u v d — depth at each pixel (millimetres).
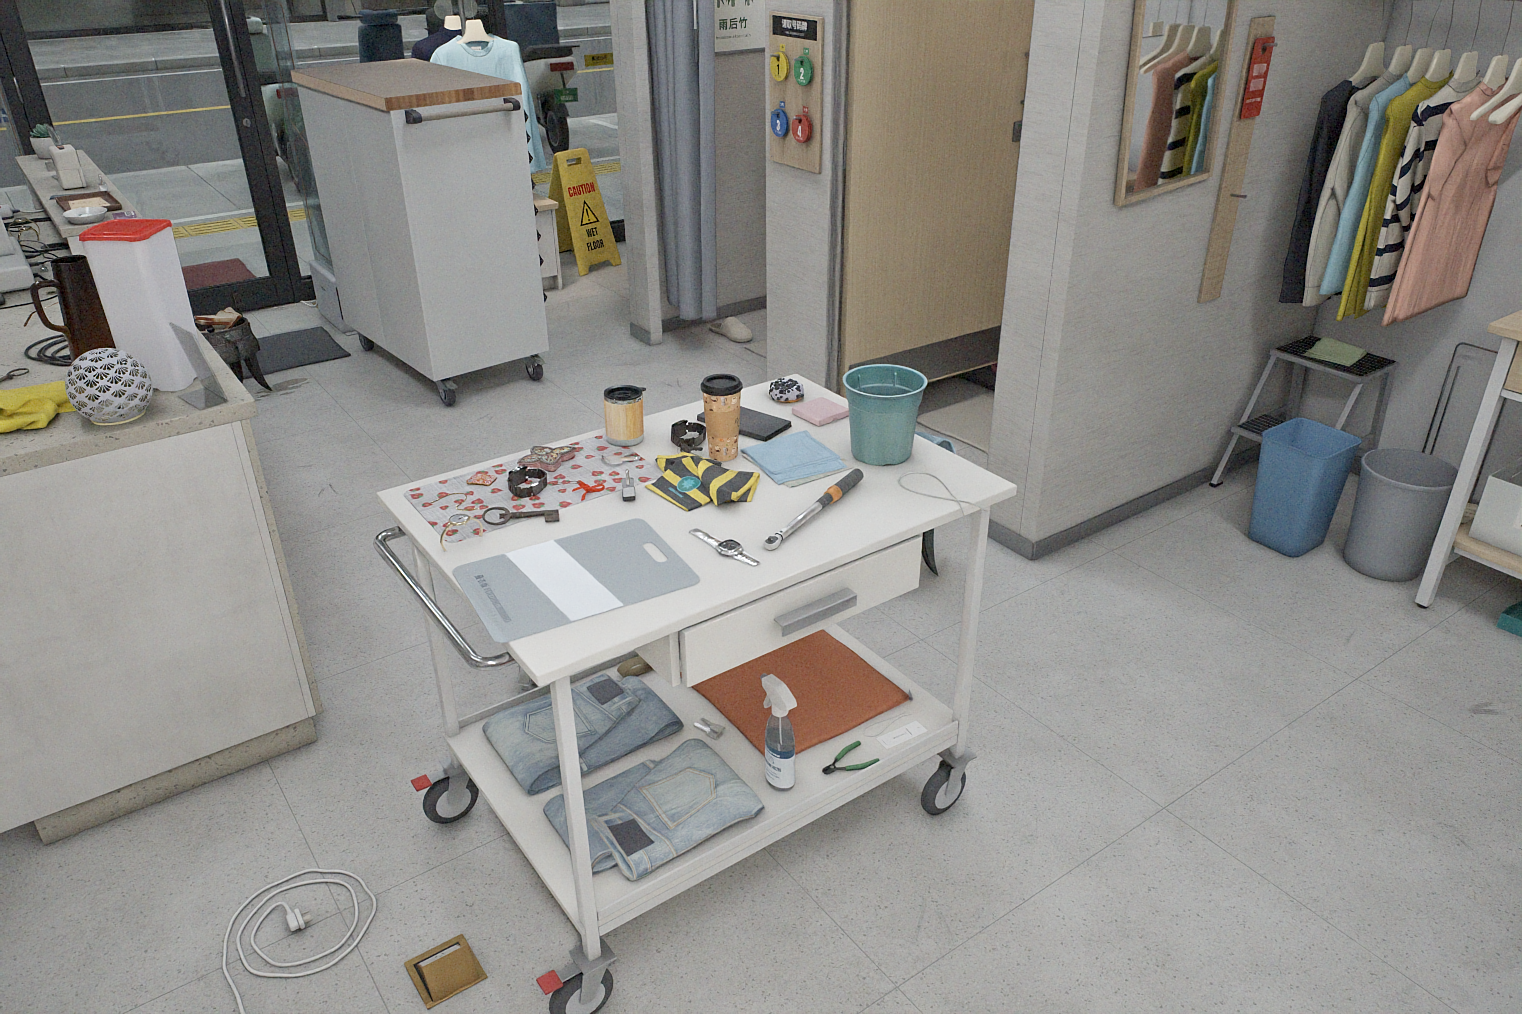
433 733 2752
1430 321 3585
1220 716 2791
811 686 2513
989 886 2321
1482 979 2117
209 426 2268
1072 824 2472
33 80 4655
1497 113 2841
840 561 1911
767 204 4032
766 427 2327
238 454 2324
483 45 5220
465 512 2041
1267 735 2727
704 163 4550
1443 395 3619
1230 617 3167
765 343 5070
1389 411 3778
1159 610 3200
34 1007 2082
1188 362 3522
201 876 2357
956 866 2368
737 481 2111
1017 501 3421
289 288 5585
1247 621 3150
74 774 2389
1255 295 3597
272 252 5471
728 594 1802
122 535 2253
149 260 2216
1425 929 2219
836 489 2055
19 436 2153
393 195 4113
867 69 3578
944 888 2317
